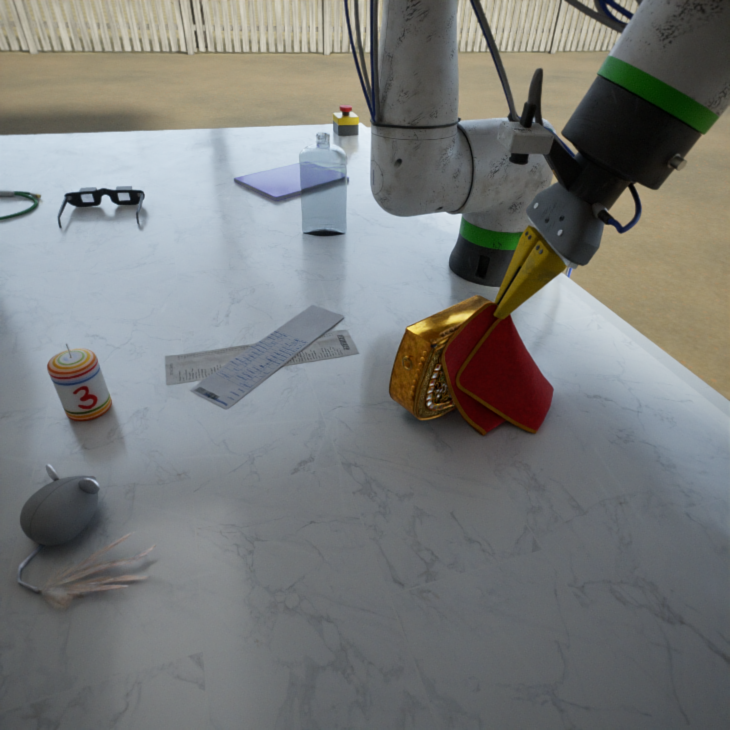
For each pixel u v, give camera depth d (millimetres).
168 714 380
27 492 530
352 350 743
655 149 423
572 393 684
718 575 483
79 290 849
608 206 479
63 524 466
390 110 704
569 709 391
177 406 638
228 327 779
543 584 469
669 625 444
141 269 914
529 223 856
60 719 376
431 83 681
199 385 670
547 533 512
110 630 425
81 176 1280
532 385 607
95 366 591
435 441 606
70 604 441
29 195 1168
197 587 456
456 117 732
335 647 420
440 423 630
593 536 511
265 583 461
